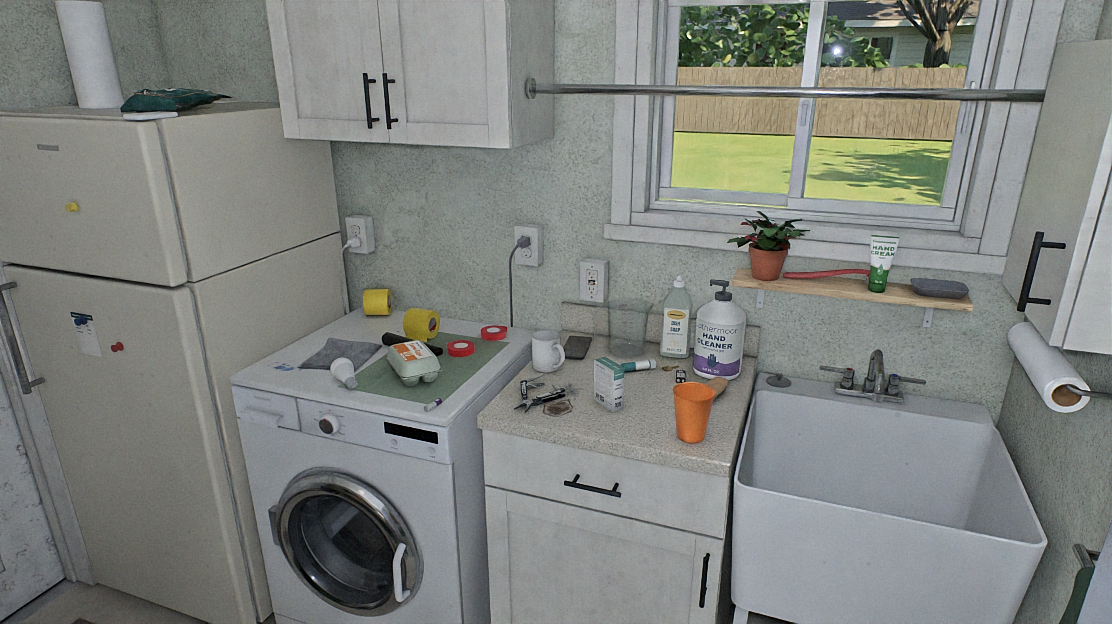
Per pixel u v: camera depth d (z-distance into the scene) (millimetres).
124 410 1935
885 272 1668
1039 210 1238
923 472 1769
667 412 1641
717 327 1749
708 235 1877
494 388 1825
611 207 1959
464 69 1669
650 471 1536
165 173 1640
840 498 1867
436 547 1740
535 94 1759
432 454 1636
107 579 2273
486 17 1599
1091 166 1029
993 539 1286
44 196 1758
